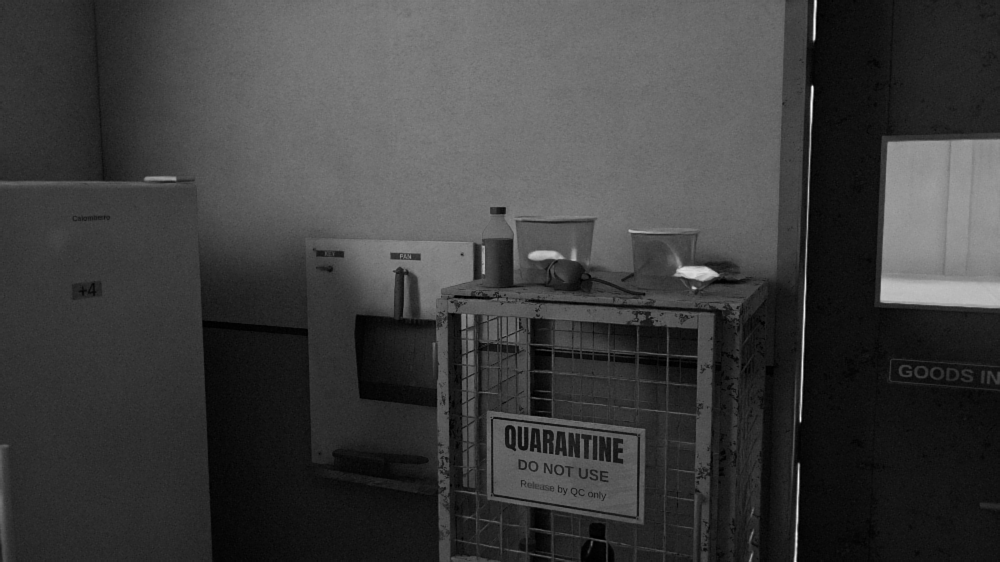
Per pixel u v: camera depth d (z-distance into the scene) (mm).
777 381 1772
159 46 2376
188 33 2329
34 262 1573
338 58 2140
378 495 2225
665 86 1812
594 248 1914
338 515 2285
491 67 1972
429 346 2076
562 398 1983
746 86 1745
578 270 1531
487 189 2008
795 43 1692
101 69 2474
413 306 2101
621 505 1455
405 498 2191
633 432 1433
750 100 1744
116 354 1755
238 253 2335
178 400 1920
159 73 2386
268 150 2258
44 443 1607
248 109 2271
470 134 2011
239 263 2337
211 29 2295
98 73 2488
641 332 1889
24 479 1572
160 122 2403
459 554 1622
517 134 1962
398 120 2087
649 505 1922
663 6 1797
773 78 1722
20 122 2262
